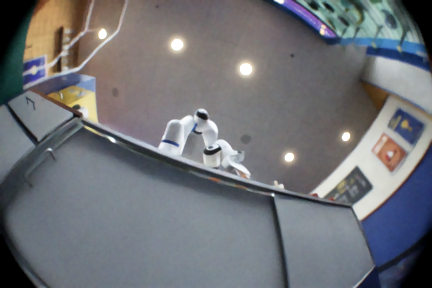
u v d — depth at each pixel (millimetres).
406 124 638
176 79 2089
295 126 2420
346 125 2226
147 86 2165
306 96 2046
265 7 1277
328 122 2265
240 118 2447
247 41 1660
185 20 1494
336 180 1890
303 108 2186
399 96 706
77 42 1376
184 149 2945
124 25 1439
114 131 386
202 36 1657
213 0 1285
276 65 1830
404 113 667
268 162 3003
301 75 1848
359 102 1854
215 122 2526
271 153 2848
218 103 2305
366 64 1315
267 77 1962
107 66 1886
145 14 1372
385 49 458
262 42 1639
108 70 1933
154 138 2843
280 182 3399
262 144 2730
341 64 1544
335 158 2806
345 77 1660
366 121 2053
